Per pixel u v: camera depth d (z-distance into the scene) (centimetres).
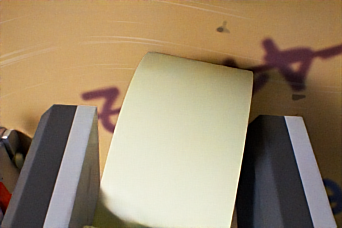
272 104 12.2
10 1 11.9
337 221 13.9
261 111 12.4
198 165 8.1
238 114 8.6
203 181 8.0
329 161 12.9
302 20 11.0
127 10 11.6
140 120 8.4
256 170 8.5
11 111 13.6
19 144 14.1
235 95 8.9
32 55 12.6
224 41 11.6
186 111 8.6
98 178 10.3
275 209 7.6
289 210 7.5
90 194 9.2
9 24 12.2
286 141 8.8
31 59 12.7
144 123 8.4
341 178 13.1
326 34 11.1
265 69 11.8
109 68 12.4
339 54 11.3
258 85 12.0
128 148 8.2
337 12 10.8
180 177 8.0
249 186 8.9
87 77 12.7
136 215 7.9
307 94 12.0
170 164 8.1
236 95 8.9
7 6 12.0
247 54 11.7
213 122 8.5
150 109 8.5
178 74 9.2
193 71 9.4
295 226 7.3
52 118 9.0
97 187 10.2
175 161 8.1
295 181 8.0
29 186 7.7
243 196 9.5
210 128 8.4
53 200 7.5
